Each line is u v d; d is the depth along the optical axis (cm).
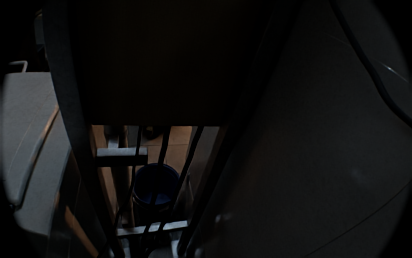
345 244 22.5
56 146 40.0
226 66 37.7
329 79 25.6
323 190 26.5
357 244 20.9
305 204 29.5
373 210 19.4
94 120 37.8
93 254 53.4
